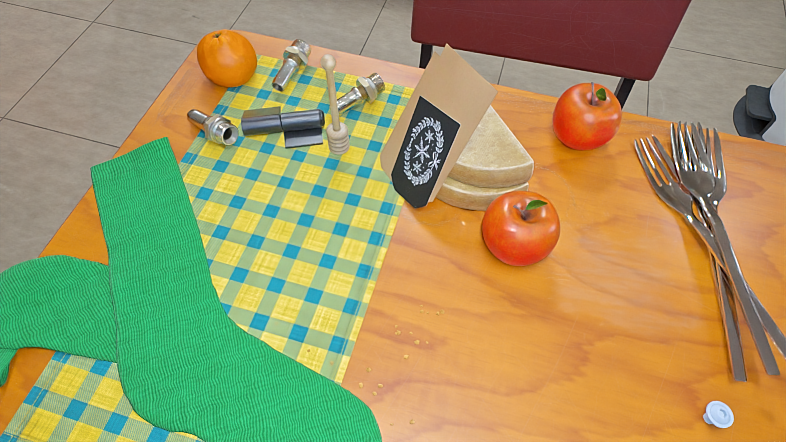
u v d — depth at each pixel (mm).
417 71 554
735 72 1649
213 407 364
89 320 397
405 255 436
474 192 437
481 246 442
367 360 389
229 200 461
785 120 1398
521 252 393
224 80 511
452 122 408
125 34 1703
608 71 778
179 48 1671
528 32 762
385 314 408
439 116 417
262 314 405
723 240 424
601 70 779
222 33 501
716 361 392
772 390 381
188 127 508
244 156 488
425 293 418
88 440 355
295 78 544
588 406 373
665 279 428
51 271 413
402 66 558
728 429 366
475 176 424
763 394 380
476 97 387
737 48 1711
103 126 1492
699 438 363
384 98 530
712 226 434
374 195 466
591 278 427
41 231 1305
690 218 450
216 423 359
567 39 756
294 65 530
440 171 425
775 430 366
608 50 754
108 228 442
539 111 526
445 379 382
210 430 357
